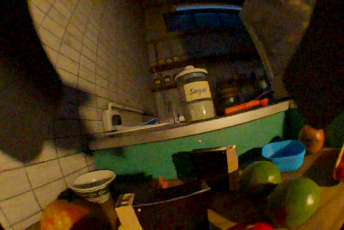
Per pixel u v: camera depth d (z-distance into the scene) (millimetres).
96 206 161
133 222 71
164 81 1725
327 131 112
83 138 296
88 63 363
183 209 80
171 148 292
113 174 239
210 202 84
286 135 265
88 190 149
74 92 285
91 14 346
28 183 78
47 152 157
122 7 752
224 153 181
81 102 315
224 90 1351
